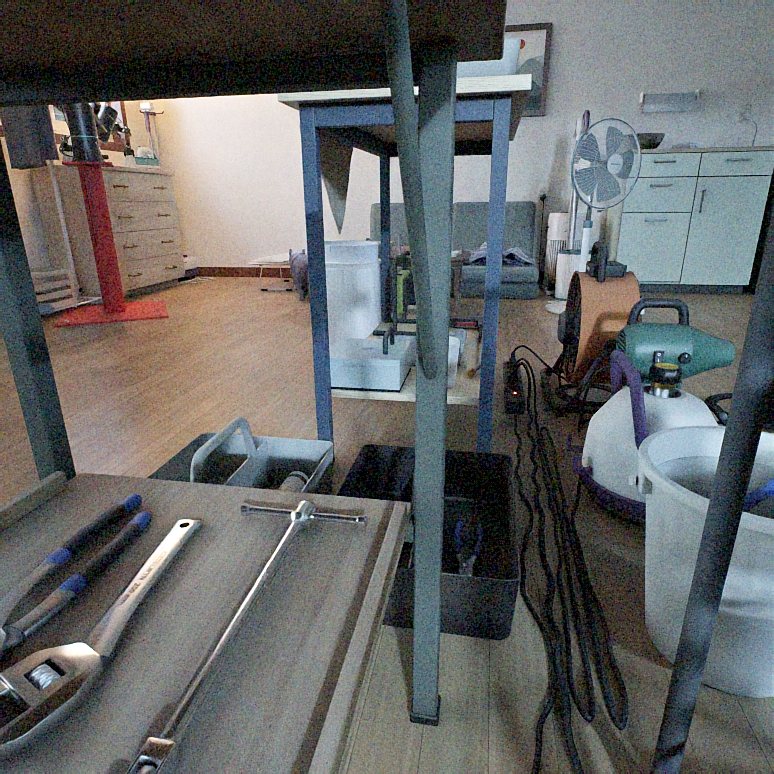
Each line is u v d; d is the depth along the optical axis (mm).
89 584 451
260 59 449
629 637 751
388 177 1732
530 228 3730
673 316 2784
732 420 383
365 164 3966
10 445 1372
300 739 319
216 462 1183
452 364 1188
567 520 1014
